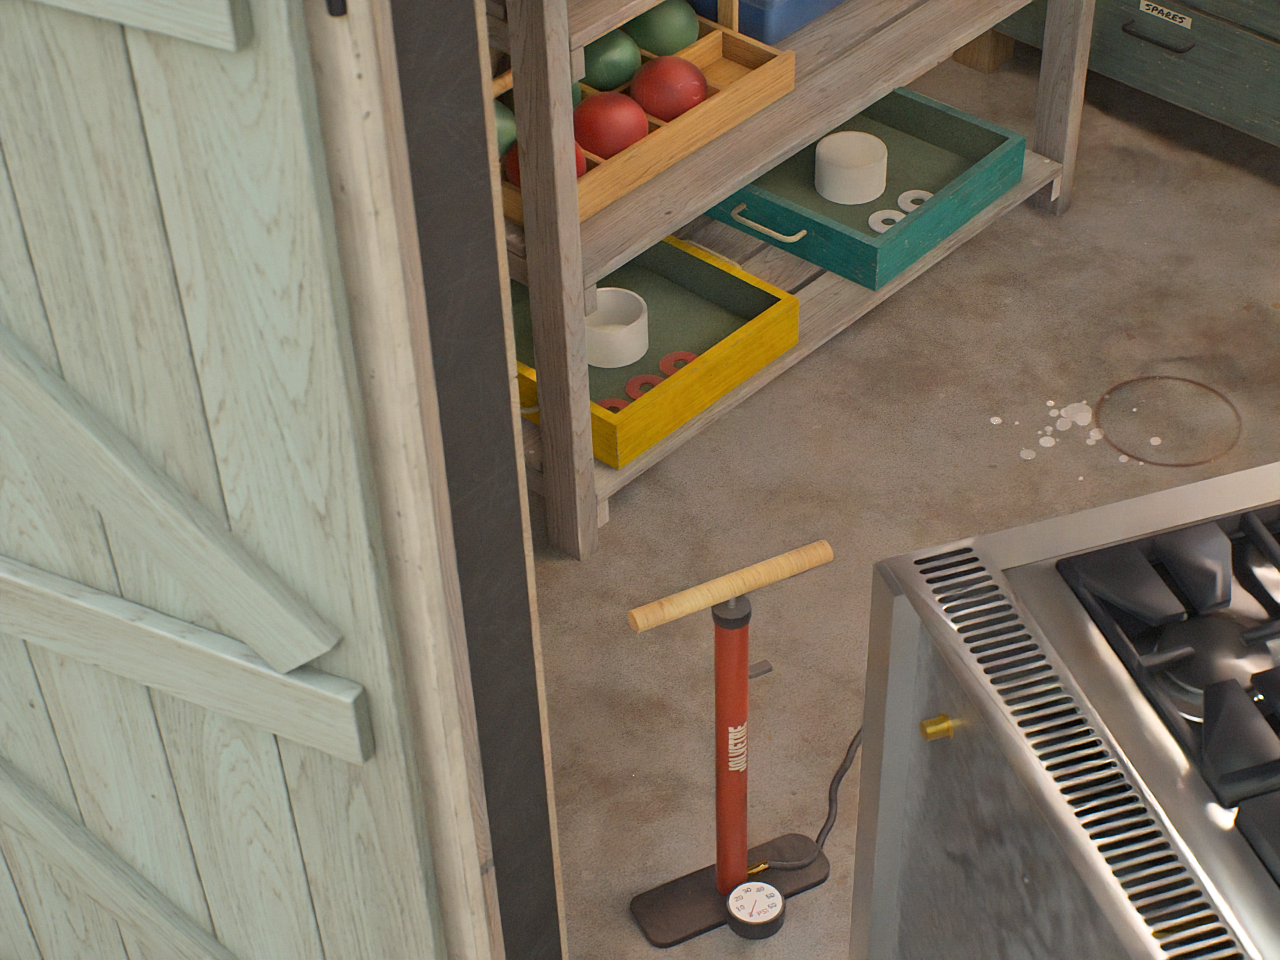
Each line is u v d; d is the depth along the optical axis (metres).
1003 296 4.047
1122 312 4.009
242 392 1.795
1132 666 2.216
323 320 1.695
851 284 3.893
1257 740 2.122
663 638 3.490
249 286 1.706
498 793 2.192
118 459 1.895
